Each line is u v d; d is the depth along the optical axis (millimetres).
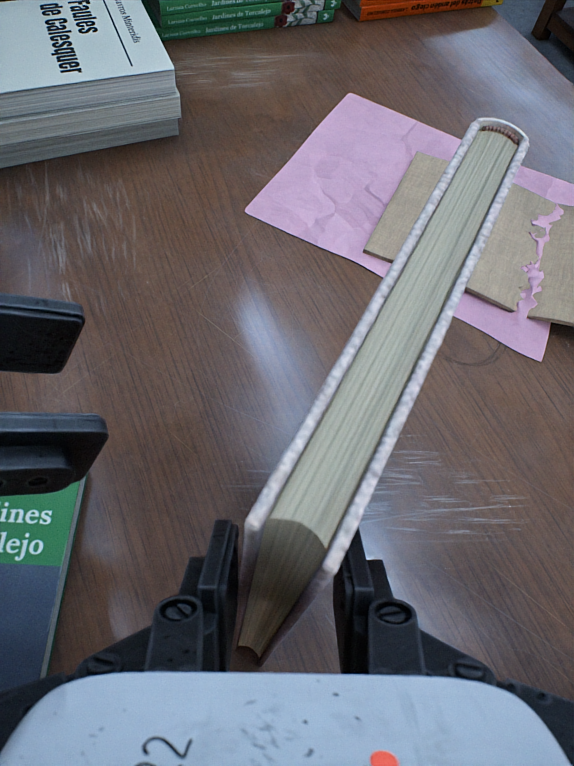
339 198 510
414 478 382
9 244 449
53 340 191
